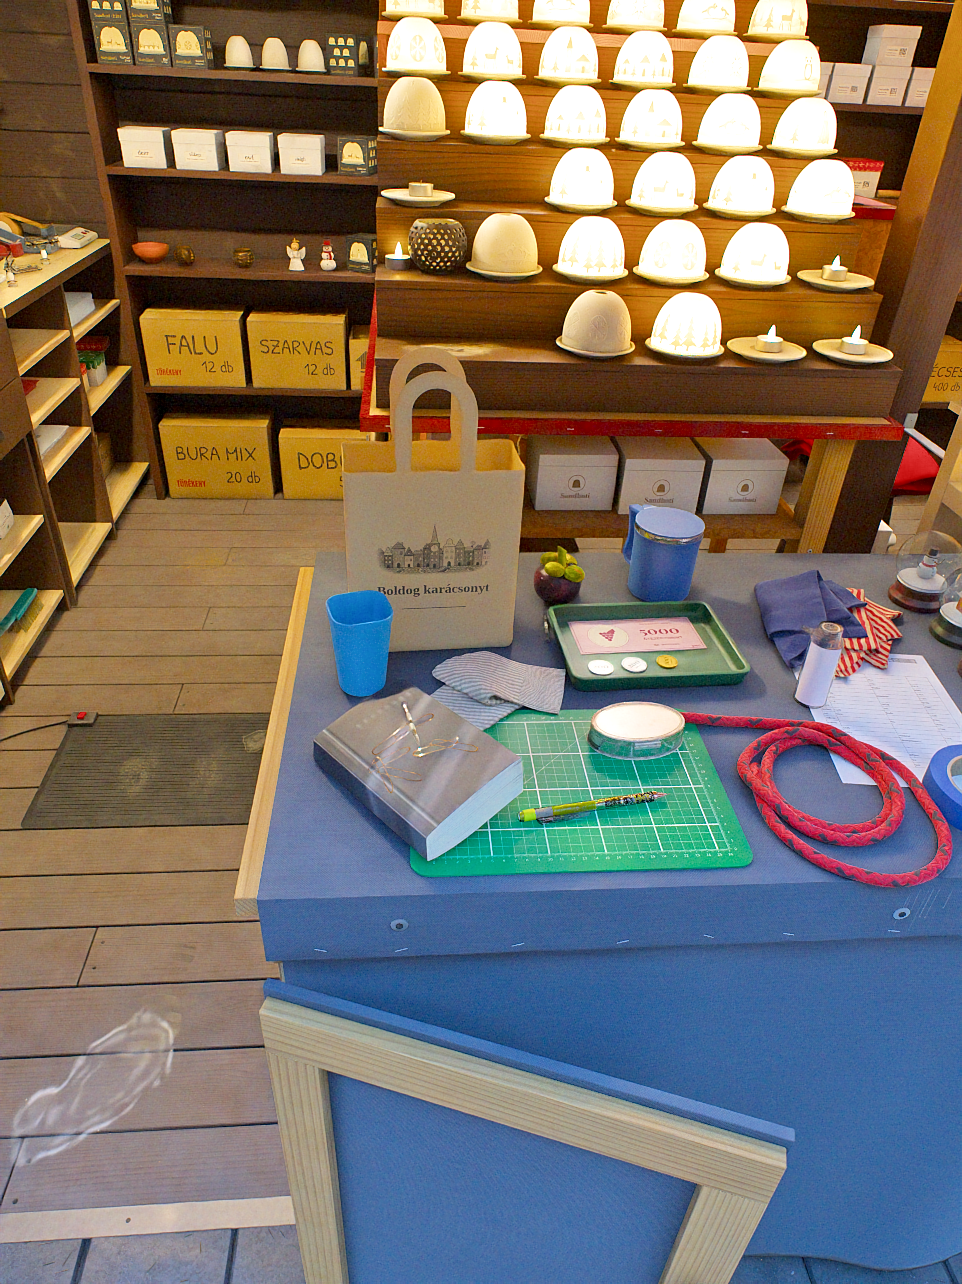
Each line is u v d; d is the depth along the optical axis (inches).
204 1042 60.24
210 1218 51.14
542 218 52.25
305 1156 32.98
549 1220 31.74
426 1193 33.28
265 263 120.22
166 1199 51.93
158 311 120.46
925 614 43.85
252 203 118.94
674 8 62.03
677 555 41.63
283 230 121.18
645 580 42.85
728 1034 35.05
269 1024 28.33
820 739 34.08
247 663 98.02
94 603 107.12
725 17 59.06
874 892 29.35
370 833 29.70
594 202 52.27
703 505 56.13
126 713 89.70
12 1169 53.03
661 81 56.91
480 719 34.73
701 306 47.87
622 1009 33.01
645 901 28.68
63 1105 56.26
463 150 53.92
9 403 87.66
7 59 107.84
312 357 122.19
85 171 115.27
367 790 29.80
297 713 34.96
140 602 107.79
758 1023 34.80
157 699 91.86
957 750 33.29
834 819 31.29
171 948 66.43
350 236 116.63
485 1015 32.85
